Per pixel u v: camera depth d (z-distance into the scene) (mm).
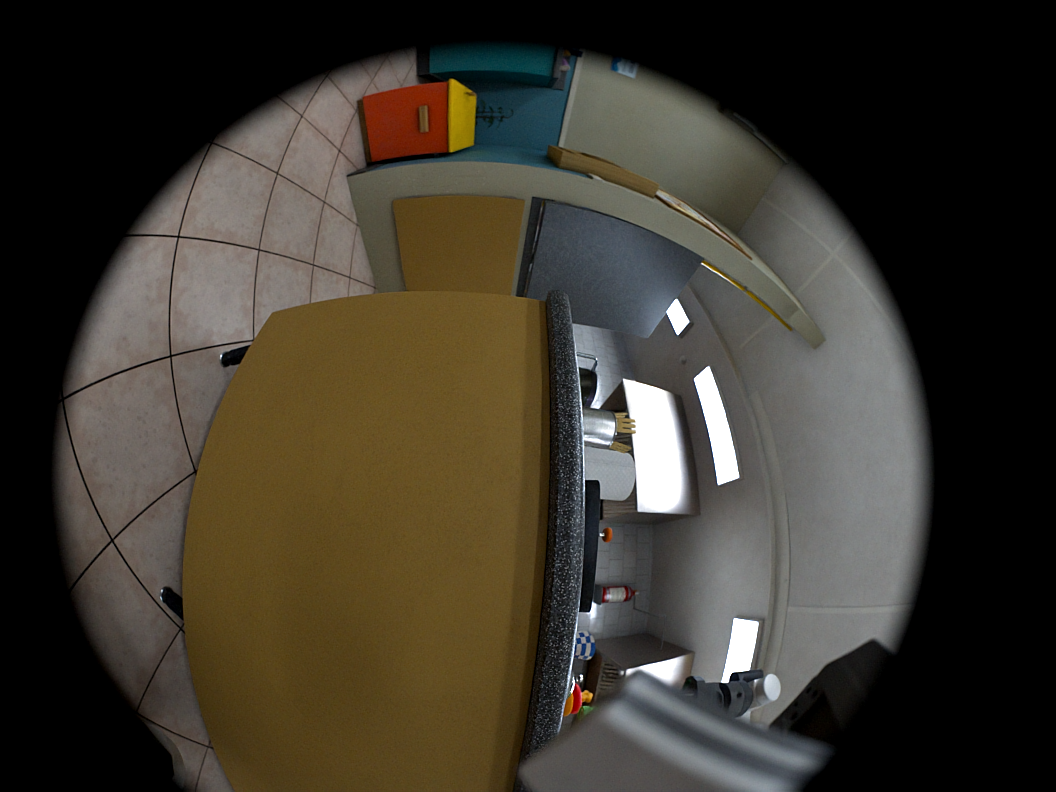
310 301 698
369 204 654
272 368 334
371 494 291
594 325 1382
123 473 150
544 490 306
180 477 325
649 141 572
